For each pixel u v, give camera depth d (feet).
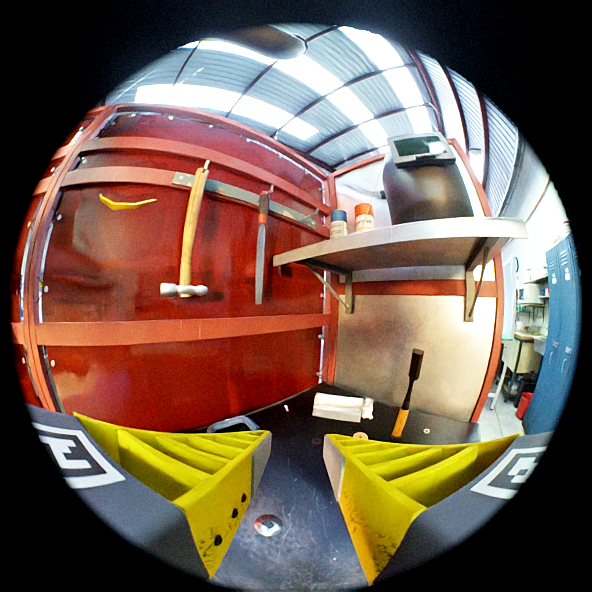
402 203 0.822
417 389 1.461
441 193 0.579
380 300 1.840
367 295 1.964
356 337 2.082
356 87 5.439
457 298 1.185
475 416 0.851
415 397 1.465
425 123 7.708
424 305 1.458
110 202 0.570
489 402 3.222
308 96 7.354
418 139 0.501
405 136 0.549
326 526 0.364
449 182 0.534
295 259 1.301
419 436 0.942
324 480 0.712
